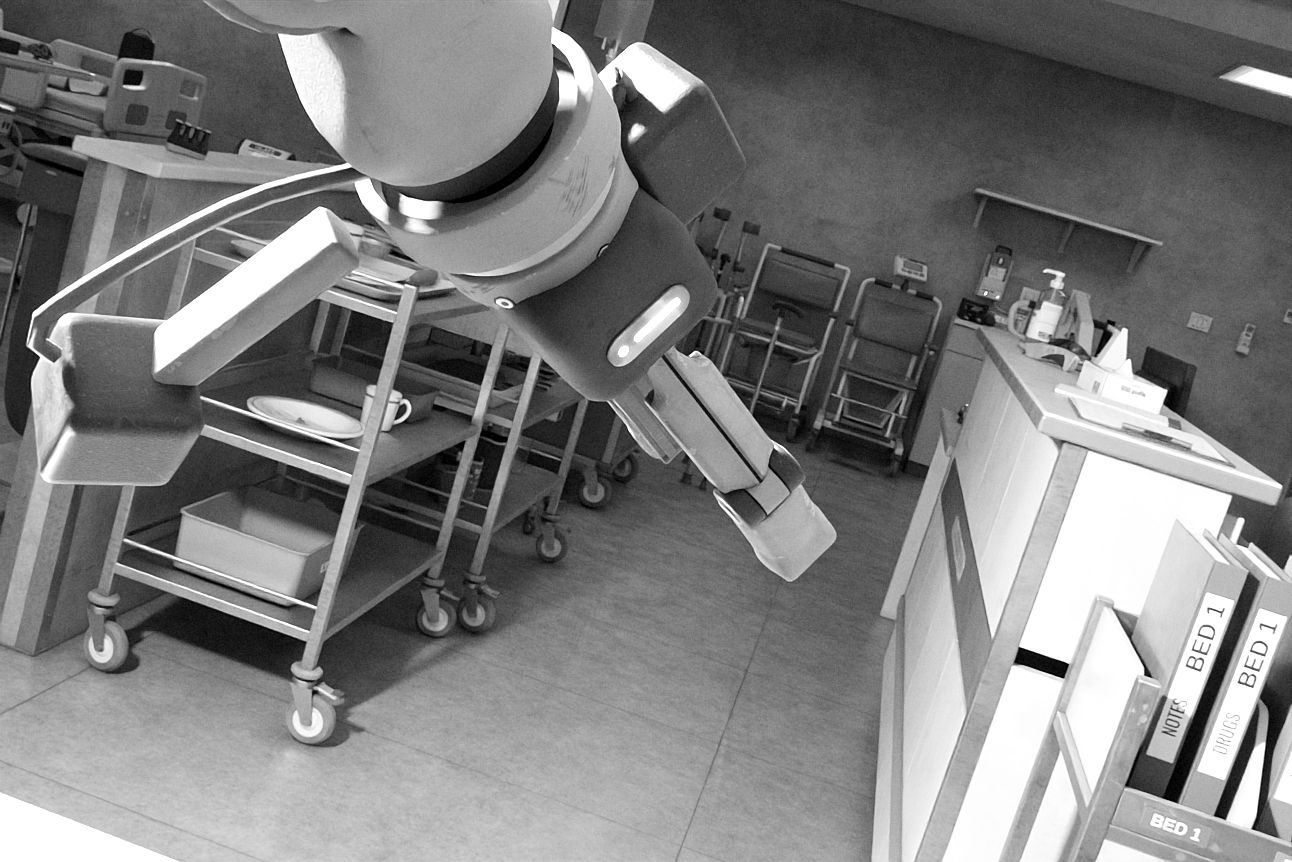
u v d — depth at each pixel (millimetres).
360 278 2995
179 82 7948
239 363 3441
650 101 272
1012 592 2174
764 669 4176
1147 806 1676
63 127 7497
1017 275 8512
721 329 8825
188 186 2931
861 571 5678
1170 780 1782
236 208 249
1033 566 2163
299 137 9177
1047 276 8483
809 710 3950
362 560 3372
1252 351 8333
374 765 2894
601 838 2873
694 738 3517
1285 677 1767
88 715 2753
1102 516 2140
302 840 2541
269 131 9207
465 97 229
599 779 3136
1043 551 2158
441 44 221
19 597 2914
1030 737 2194
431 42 219
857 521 6588
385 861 2553
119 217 2784
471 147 235
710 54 8677
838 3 8516
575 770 3145
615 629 4137
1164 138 8287
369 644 3498
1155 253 8365
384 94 221
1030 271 8496
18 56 5874
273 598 2948
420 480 4004
